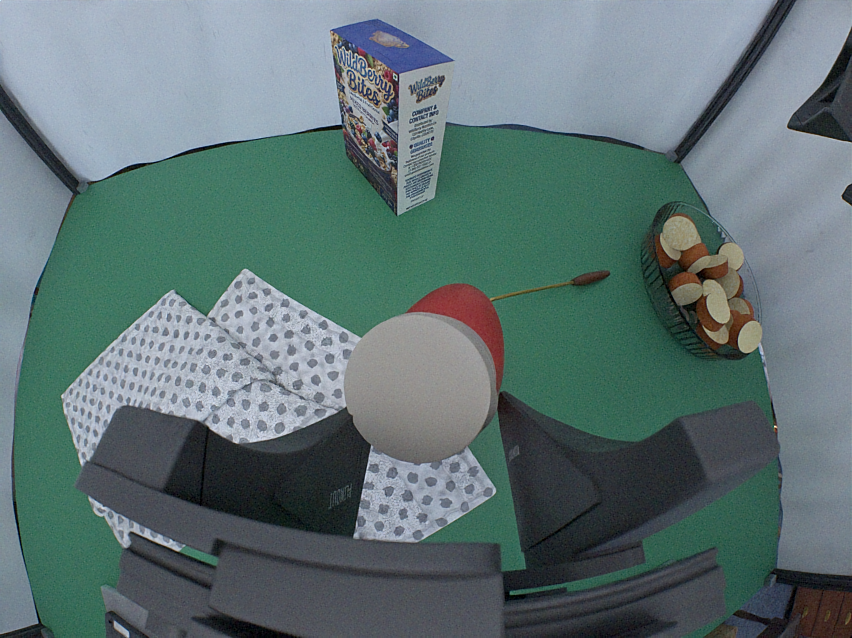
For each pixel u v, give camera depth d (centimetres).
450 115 47.6
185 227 39.2
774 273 33.1
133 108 33.4
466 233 40.3
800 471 23.8
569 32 32.5
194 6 23.2
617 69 37.1
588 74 38.5
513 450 11.5
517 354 34.7
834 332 21.1
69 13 14.3
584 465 6.0
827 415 20.8
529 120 49.1
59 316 32.6
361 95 29.7
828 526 13.9
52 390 28.3
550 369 34.2
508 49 35.7
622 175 47.6
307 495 6.9
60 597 15.4
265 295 35.5
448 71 24.6
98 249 37.4
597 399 33.0
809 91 17.0
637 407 32.7
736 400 33.0
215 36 28.1
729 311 31.9
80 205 41.0
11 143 22.7
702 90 35.9
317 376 32.4
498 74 39.8
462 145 46.8
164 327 32.8
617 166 48.4
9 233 26.0
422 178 36.9
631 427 31.8
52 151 32.8
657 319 37.3
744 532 24.8
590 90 41.6
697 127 42.9
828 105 5.3
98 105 30.4
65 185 38.5
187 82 33.6
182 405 27.7
